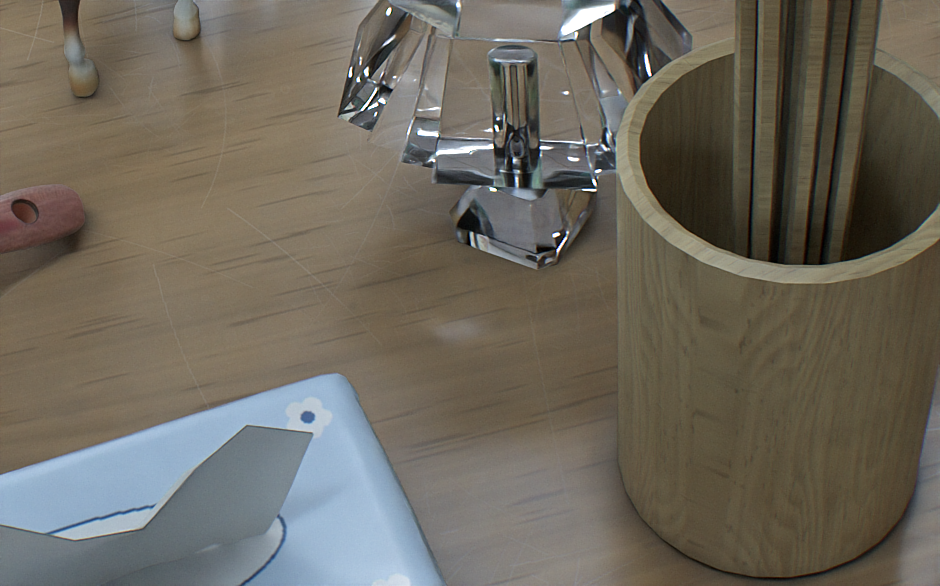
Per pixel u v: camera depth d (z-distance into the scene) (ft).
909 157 1.749
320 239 2.276
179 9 2.551
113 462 1.838
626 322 1.781
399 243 2.252
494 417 2.057
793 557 1.824
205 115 2.453
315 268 2.246
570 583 1.899
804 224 1.662
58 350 2.221
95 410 2.152
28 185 2.416
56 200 2.301
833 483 1.749
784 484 1.750
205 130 2.434
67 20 2.442
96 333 2.230
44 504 1.817
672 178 1.834
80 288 2.283
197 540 1.742
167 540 1.739
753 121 1.645
